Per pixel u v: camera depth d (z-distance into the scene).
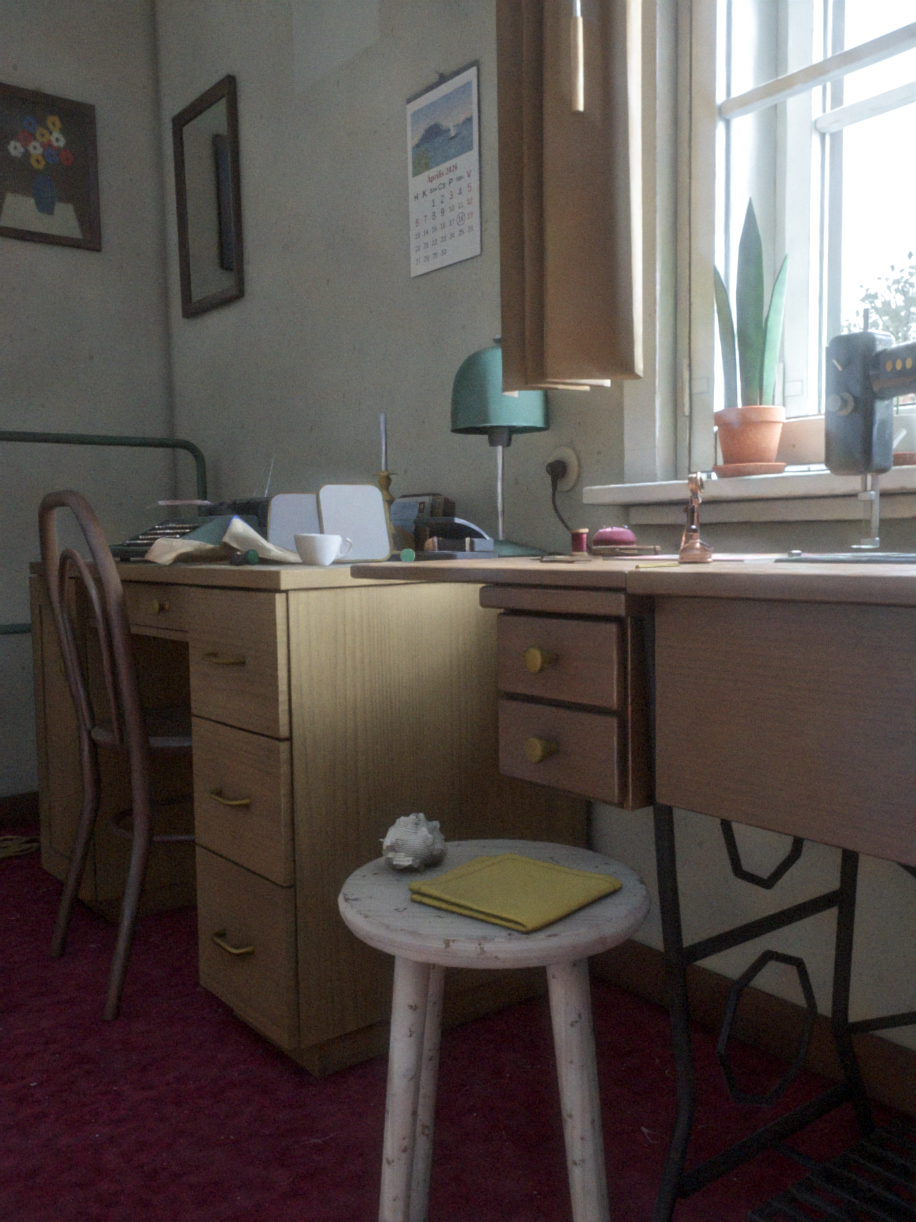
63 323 3.061
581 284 1.550
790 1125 1.241
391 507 2.168
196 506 3.176
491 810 1.770
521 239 1.649
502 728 1.207
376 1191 1.327
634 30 1.502
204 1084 1.591
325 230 2.527
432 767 1.690
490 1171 1.363
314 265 2.575
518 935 0.950
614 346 1.565
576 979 1.004
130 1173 1.377
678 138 1.739
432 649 1.679
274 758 1.538
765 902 1.652
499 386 1.787
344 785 1.589
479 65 2.062
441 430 2.222
